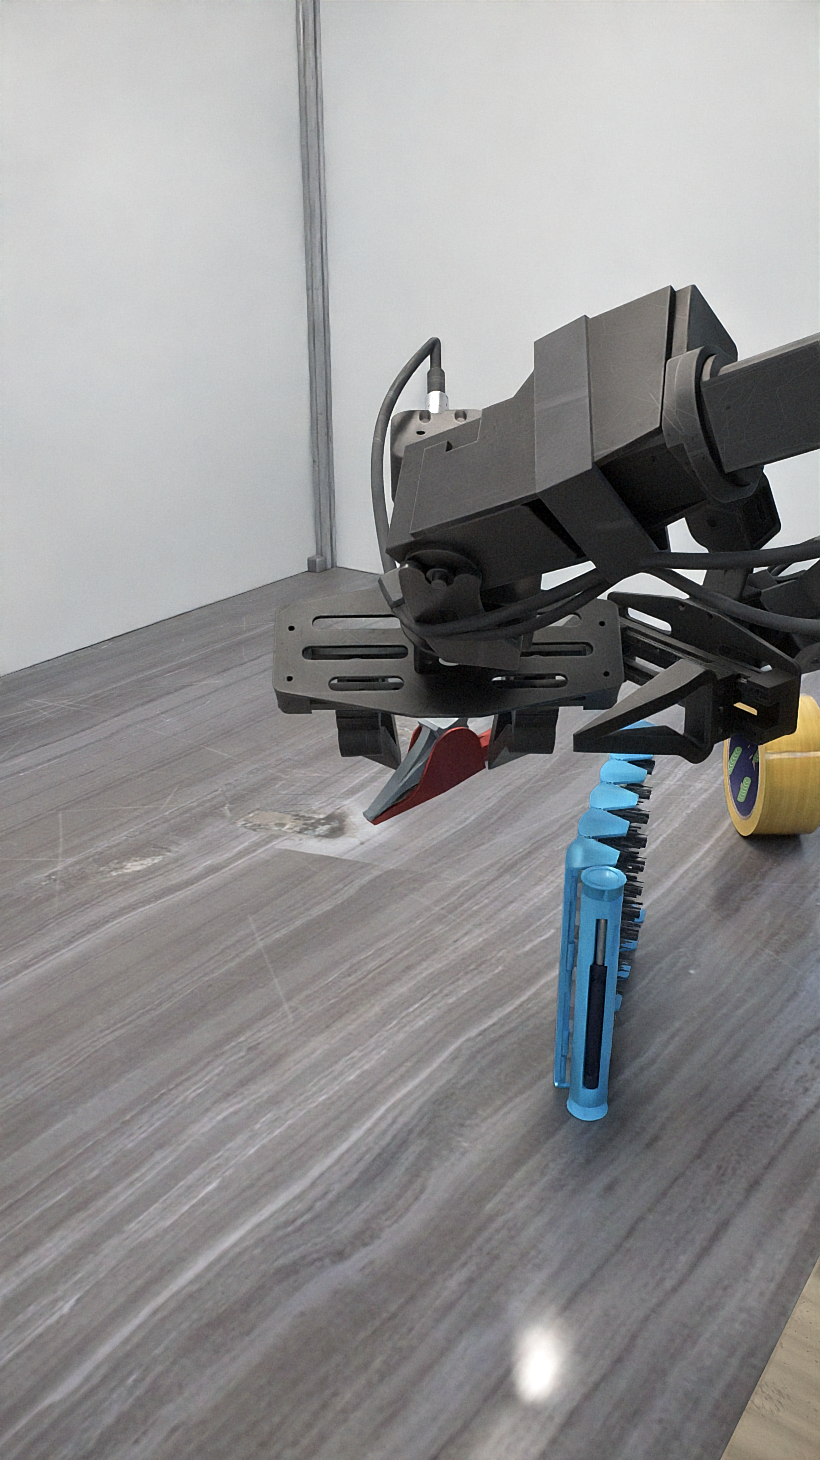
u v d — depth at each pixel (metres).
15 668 1.202
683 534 1.265
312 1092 0.618
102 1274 0.511
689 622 0.670
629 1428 0.445
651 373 0.349
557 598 0.394
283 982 0.708
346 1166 0.569
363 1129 0.592
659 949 0.738
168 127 1.203
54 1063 0.640
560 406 0.367
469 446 0.389
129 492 1.271
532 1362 0.471
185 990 0.701
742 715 0.631
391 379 1.418
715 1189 0.554
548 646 0.522
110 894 0.801
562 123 1.195
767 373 0.317
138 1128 0.594
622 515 0.360
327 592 1.456
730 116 1.100
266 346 1.391
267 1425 0.446
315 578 1.513
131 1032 0.664
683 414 0.333
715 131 1.112
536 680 0.515
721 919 0.769
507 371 1.323
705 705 0.618
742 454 0.328
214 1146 0.582
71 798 0.936
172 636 1.303
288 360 1.427
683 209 1.153
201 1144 0.583
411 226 1.334
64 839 0.873
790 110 1.069
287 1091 0.619
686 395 0.333
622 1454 0.435
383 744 0.543
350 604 0.516
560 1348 0.476
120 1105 0.609
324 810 0.915
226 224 1.297
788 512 1.191
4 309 1.098
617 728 0.608
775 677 0.613
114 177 1.164
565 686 0.498
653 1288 0.503
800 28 1.043
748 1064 0.637
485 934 0.754
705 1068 0.634
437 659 0.489
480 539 0.386
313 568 1.538
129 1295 0.501
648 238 1.182
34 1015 0.679
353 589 1.467
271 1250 0.523
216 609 1.393
